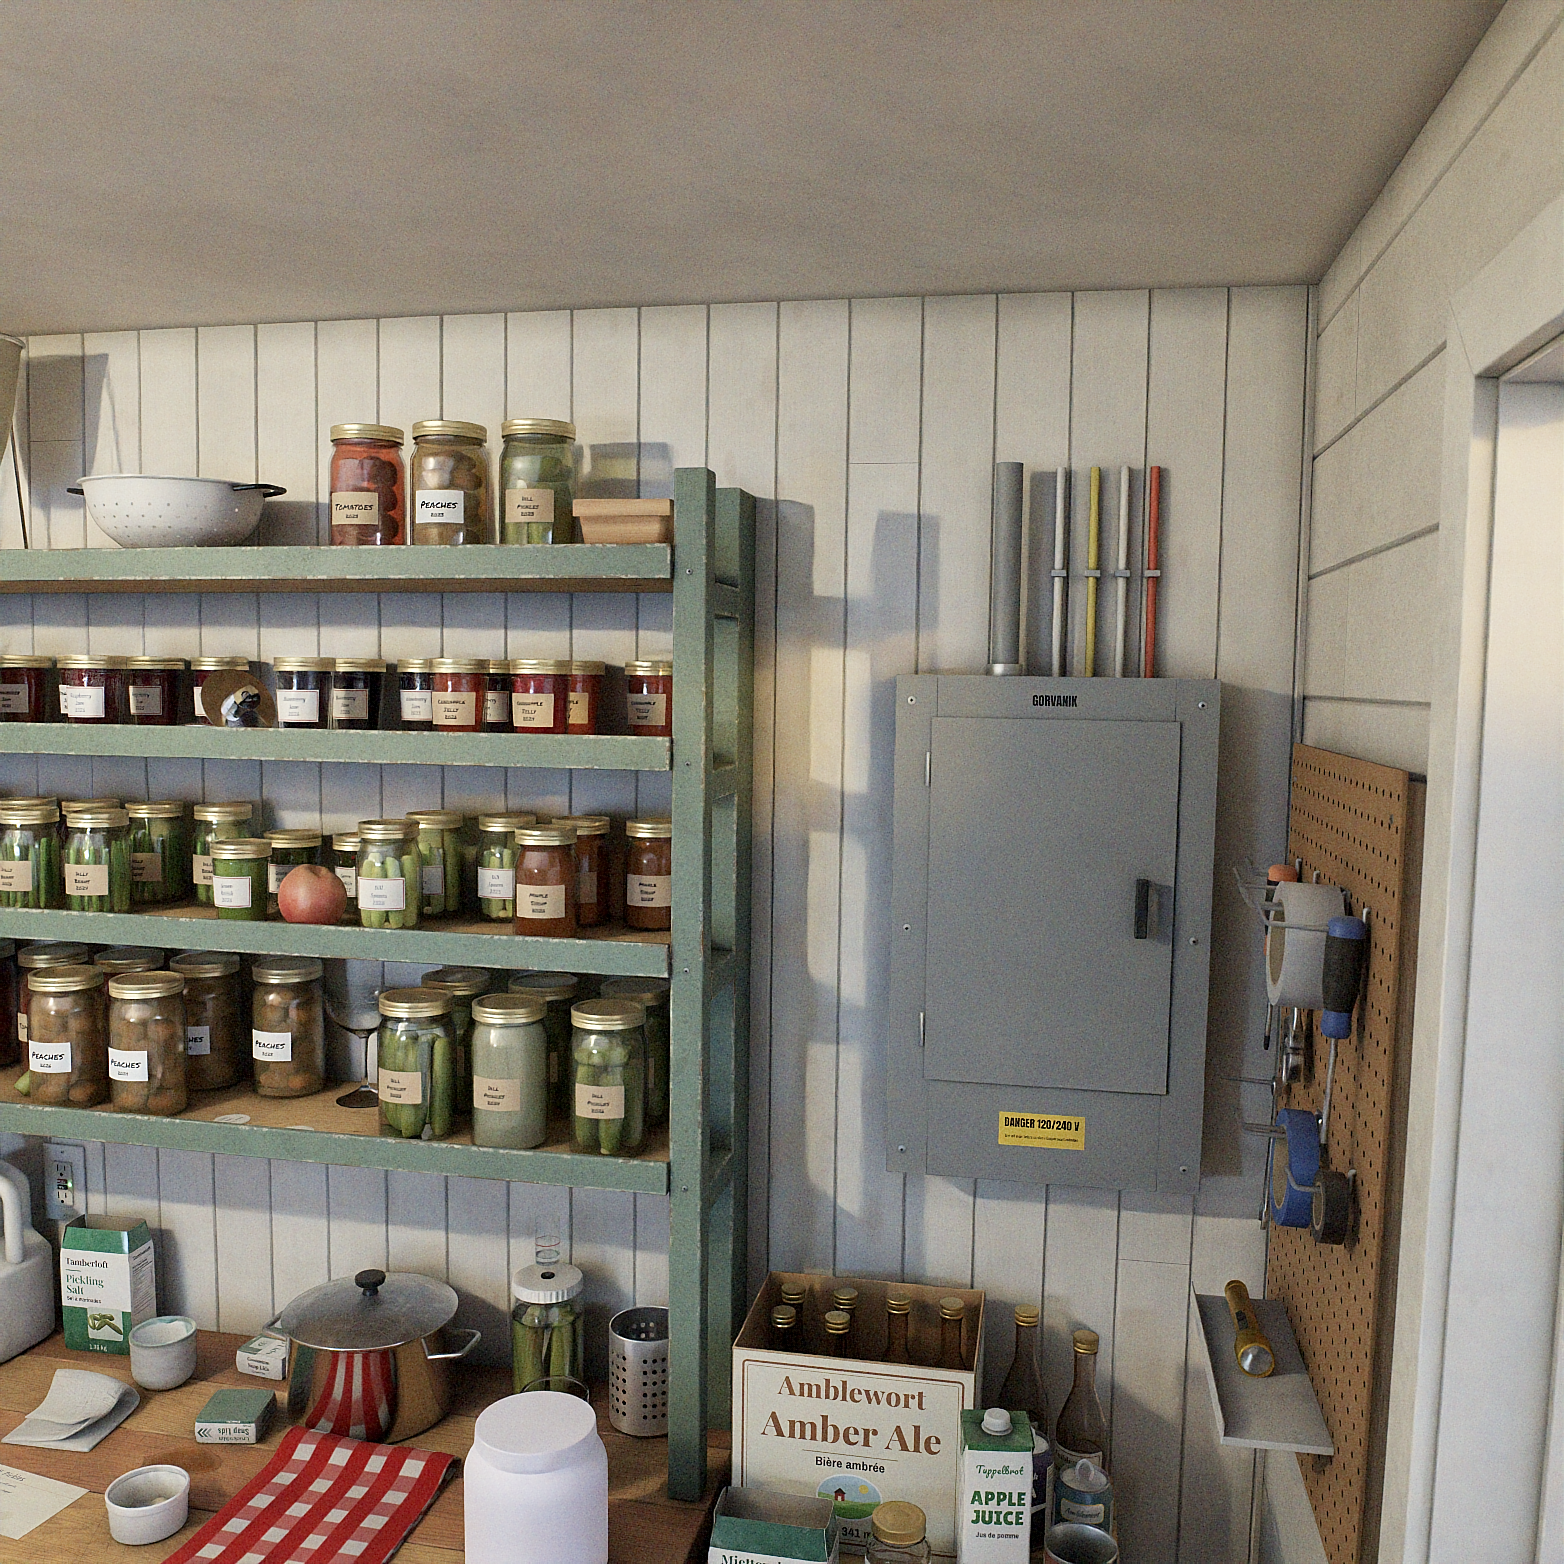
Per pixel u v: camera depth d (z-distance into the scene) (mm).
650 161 1235
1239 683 1633
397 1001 1647
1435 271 1081
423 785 1840
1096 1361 1729
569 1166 1565
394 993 1685
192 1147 1657
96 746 1639
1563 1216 941
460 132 1171
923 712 1610
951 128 1150
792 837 1751
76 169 1258
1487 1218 950
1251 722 1634
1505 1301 952
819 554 1716
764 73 1049
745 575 1676
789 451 1713
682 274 1589
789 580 1726
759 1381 1553
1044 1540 1404
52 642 1932
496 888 1727
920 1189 1755
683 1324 1563
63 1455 1640
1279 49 989
